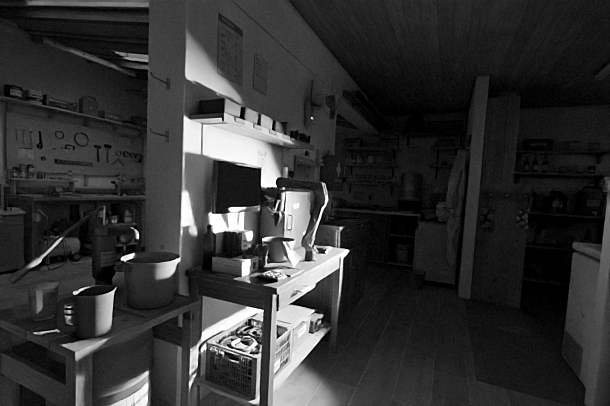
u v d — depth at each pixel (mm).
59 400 1014
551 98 4086
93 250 1421
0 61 3926
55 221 4298
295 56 2379
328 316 2398
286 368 1683
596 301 1773
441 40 2694
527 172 4410
